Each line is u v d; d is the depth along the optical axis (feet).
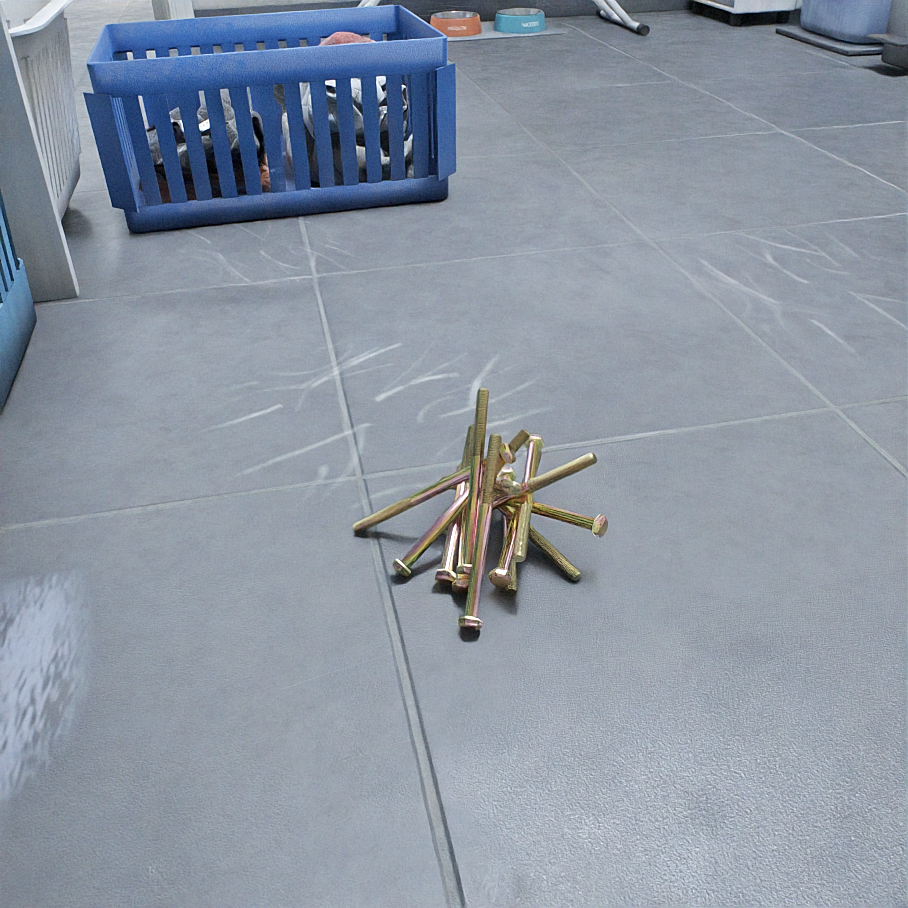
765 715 1.808
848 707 1.820
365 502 2.429
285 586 2.159
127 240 4.123
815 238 3.953
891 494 2.405
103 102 3.826
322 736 1.791
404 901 1.505
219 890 1.528
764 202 4.358
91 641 2.021
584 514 2.364
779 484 2.454
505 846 1.585
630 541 2.269
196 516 2.394
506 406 2.826
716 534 2.284
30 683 1.921
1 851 1.595
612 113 5.853
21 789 1.702
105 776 1.723
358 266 3.799
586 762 1.726
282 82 3.975
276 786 1.697
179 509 2.421
